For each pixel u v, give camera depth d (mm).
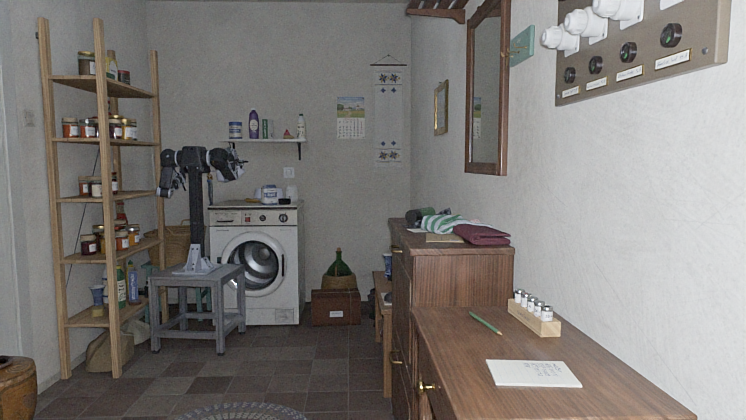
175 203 3936
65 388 2505
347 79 3895
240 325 3269
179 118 3873
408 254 1546
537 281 1297
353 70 3890
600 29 906
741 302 621
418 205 3528
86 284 2904
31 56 2414
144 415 2237
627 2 788
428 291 1418
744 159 615
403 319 1666
